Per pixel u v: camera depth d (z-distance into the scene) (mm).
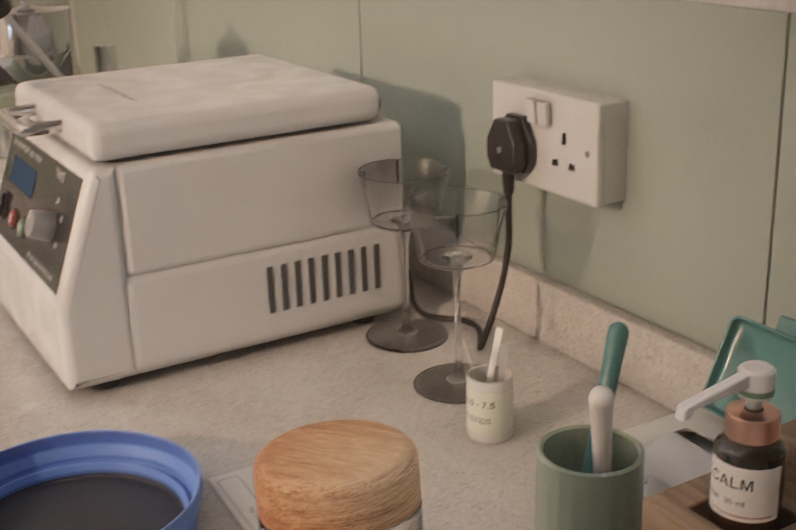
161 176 956
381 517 534
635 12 887
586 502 659
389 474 535
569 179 948
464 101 1120
